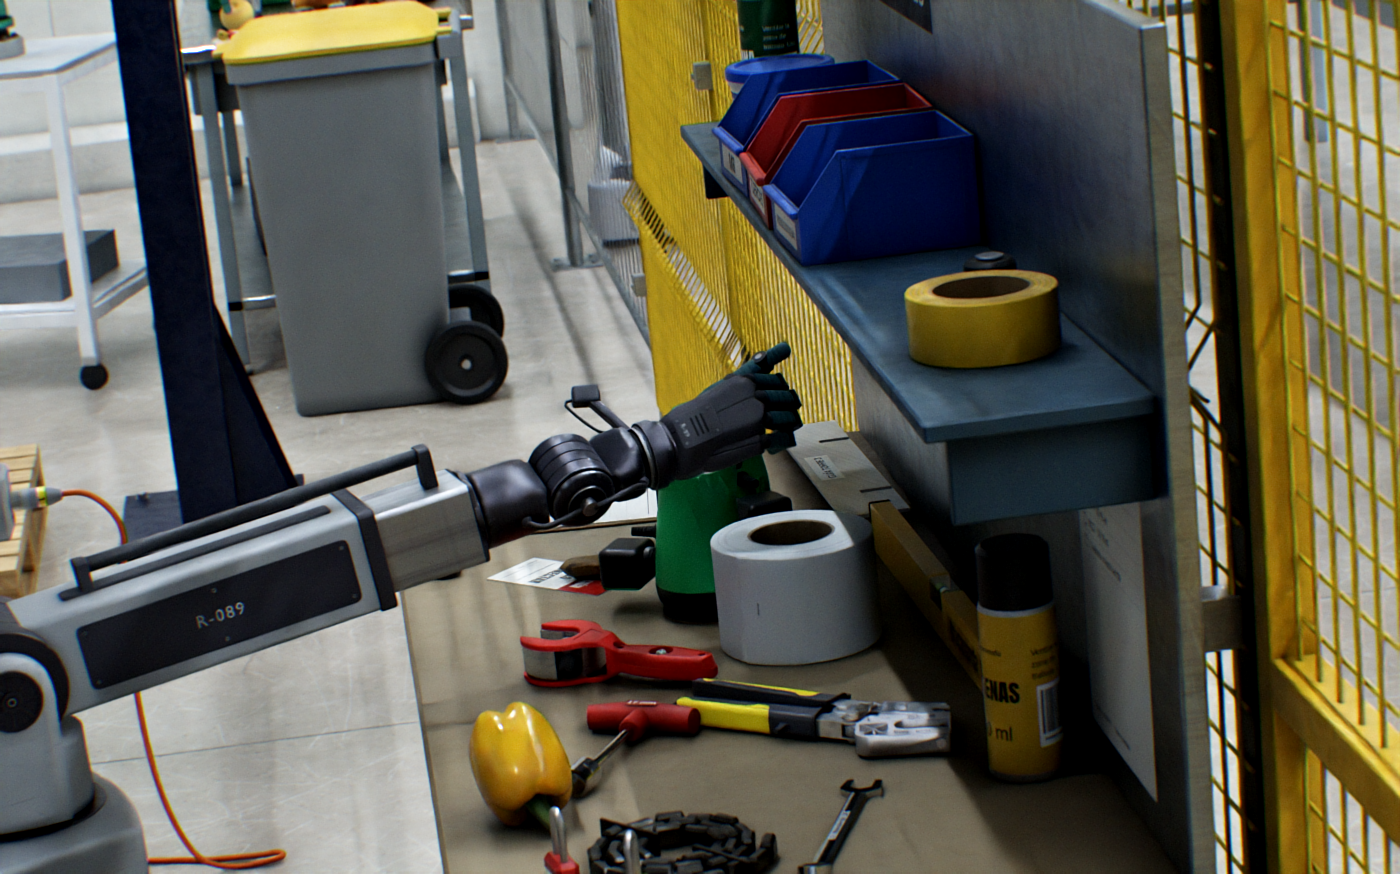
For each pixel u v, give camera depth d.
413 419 7.858
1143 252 2.416
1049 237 2.727
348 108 7.748
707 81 5.434
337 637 6.293
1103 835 2.639
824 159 3.104
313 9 8.533
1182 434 2.420
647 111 6.533
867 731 2.874
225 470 6.983
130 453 7.811
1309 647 2.497
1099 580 2.703
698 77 5.430
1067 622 2.853
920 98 3.184
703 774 2.861
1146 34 2.342
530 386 8.058
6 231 10.827
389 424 7.834
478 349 7.917
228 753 5.720
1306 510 2.469
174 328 6.894
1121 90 2.417
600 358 8.267
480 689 3.135
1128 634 2.622
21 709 2.846
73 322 8.424
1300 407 2.448
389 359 7.942
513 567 3.501
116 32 6.726
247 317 9.147
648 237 6.594
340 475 2.998
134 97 6.764
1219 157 2.456
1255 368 2.437
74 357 8.880
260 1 8.628
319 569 2.964
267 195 7.799
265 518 3.023
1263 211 2.406
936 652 3.109
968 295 2.641
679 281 6.382
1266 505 2.464
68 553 7.033
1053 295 2.577
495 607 3.377
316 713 5.880
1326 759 2.373
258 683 6.072
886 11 3.349
